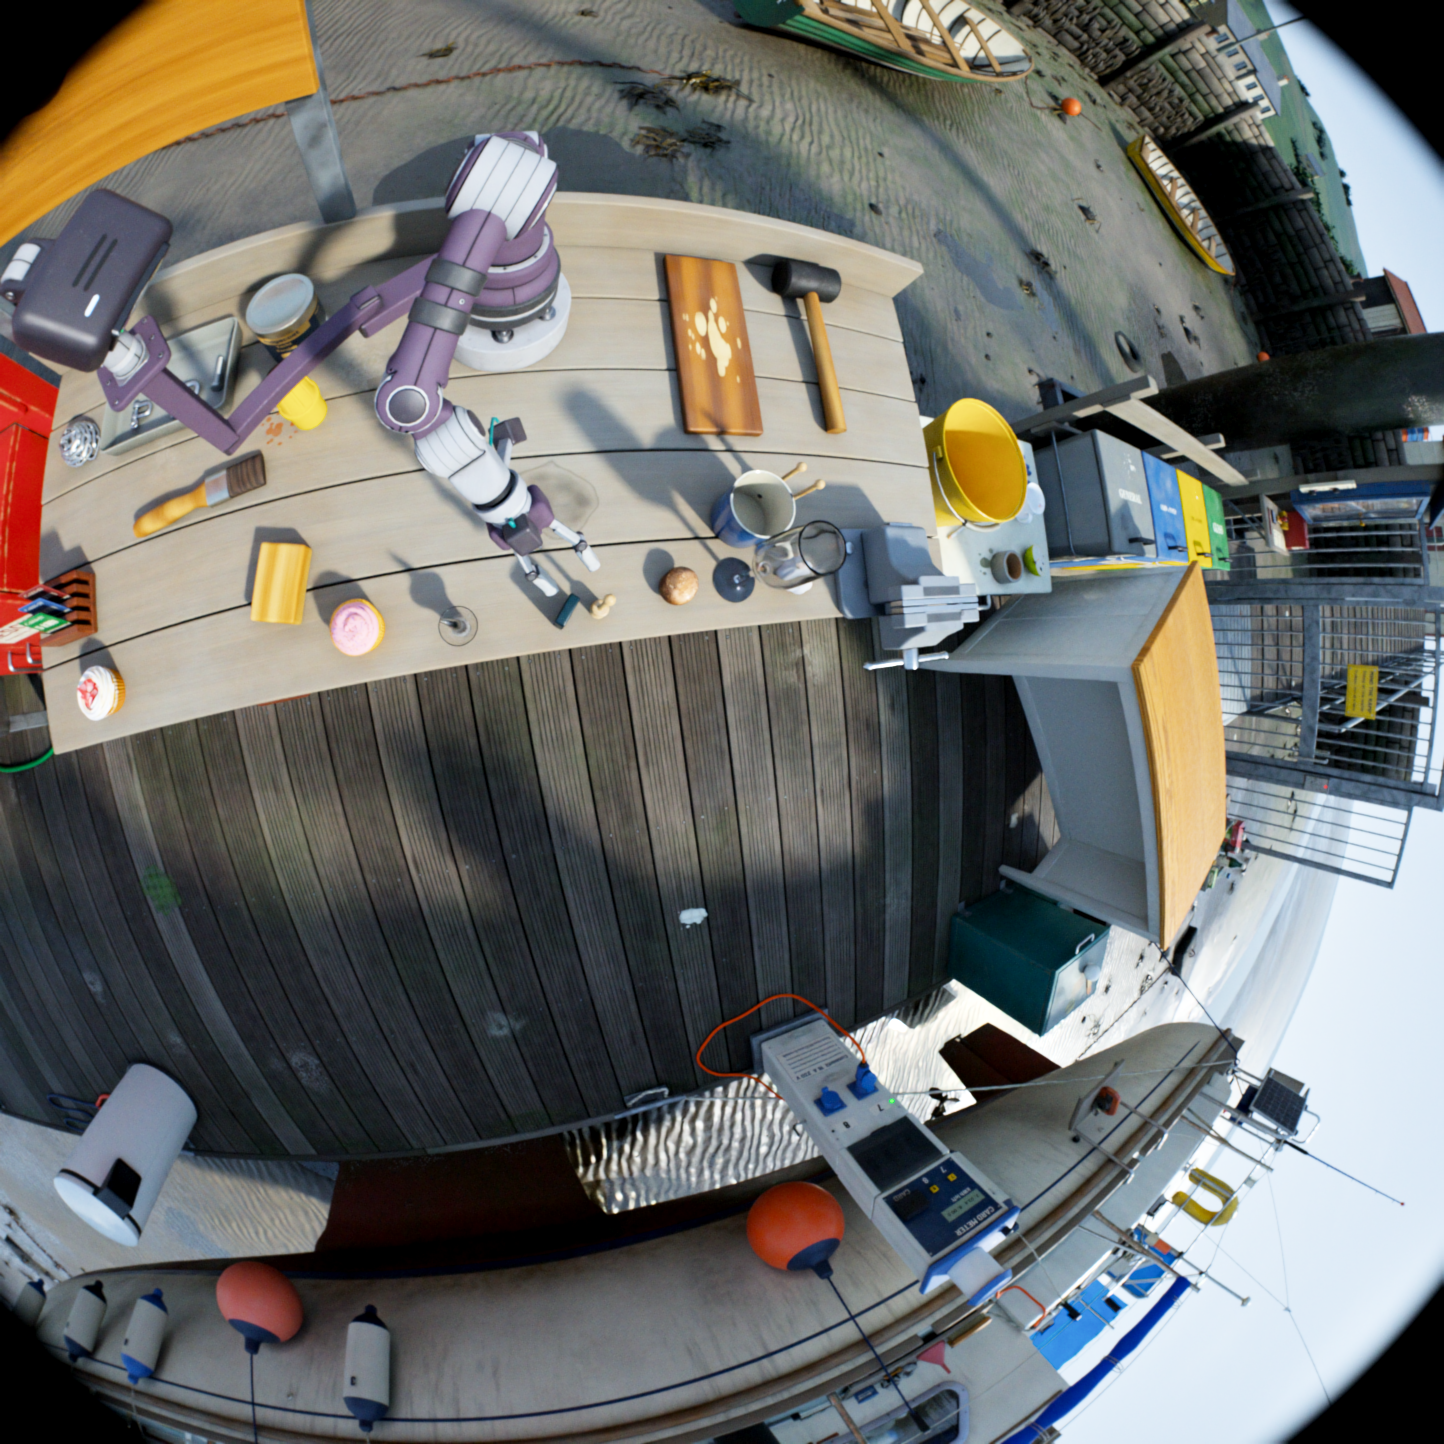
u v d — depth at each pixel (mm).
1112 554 1324
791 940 1770
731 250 558
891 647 676
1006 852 2162
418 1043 1328
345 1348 570
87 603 322
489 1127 1435
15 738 677
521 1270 1182
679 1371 725
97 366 99
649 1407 590
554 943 1464
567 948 1480
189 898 1019
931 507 746
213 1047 1039
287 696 468
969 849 2055
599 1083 1569
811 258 581
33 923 699
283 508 438
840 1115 1336
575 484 560
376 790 1238
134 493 344
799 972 1804
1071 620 1348
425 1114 1346
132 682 378
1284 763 2048
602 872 1495
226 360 363
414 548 505
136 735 922
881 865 1876
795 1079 1529
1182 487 1374
